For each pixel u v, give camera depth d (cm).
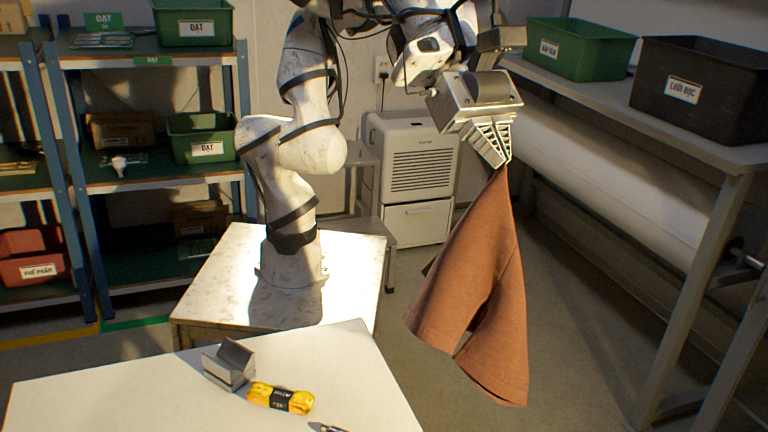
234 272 137.5
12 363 187.2
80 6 198.3
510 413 181.9
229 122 218.7
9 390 177.2
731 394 147.0
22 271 197.6
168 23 176.9
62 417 77.9
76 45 172.7
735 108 138.4
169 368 87.2
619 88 187.4
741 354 142.5
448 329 76.6
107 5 201.1
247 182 203.1
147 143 212.8
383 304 227.8
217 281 133.8
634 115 161.5
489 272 76.6
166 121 204.5
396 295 233.7
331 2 110.4
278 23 225.1
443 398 185.7
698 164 206.6
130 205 238.6
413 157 240.9
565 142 203.6
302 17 117.9
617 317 230.1
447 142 243.5
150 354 194.9
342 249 149.9
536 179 288.1
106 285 202.4
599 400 189.3
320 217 275.4
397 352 203.6
